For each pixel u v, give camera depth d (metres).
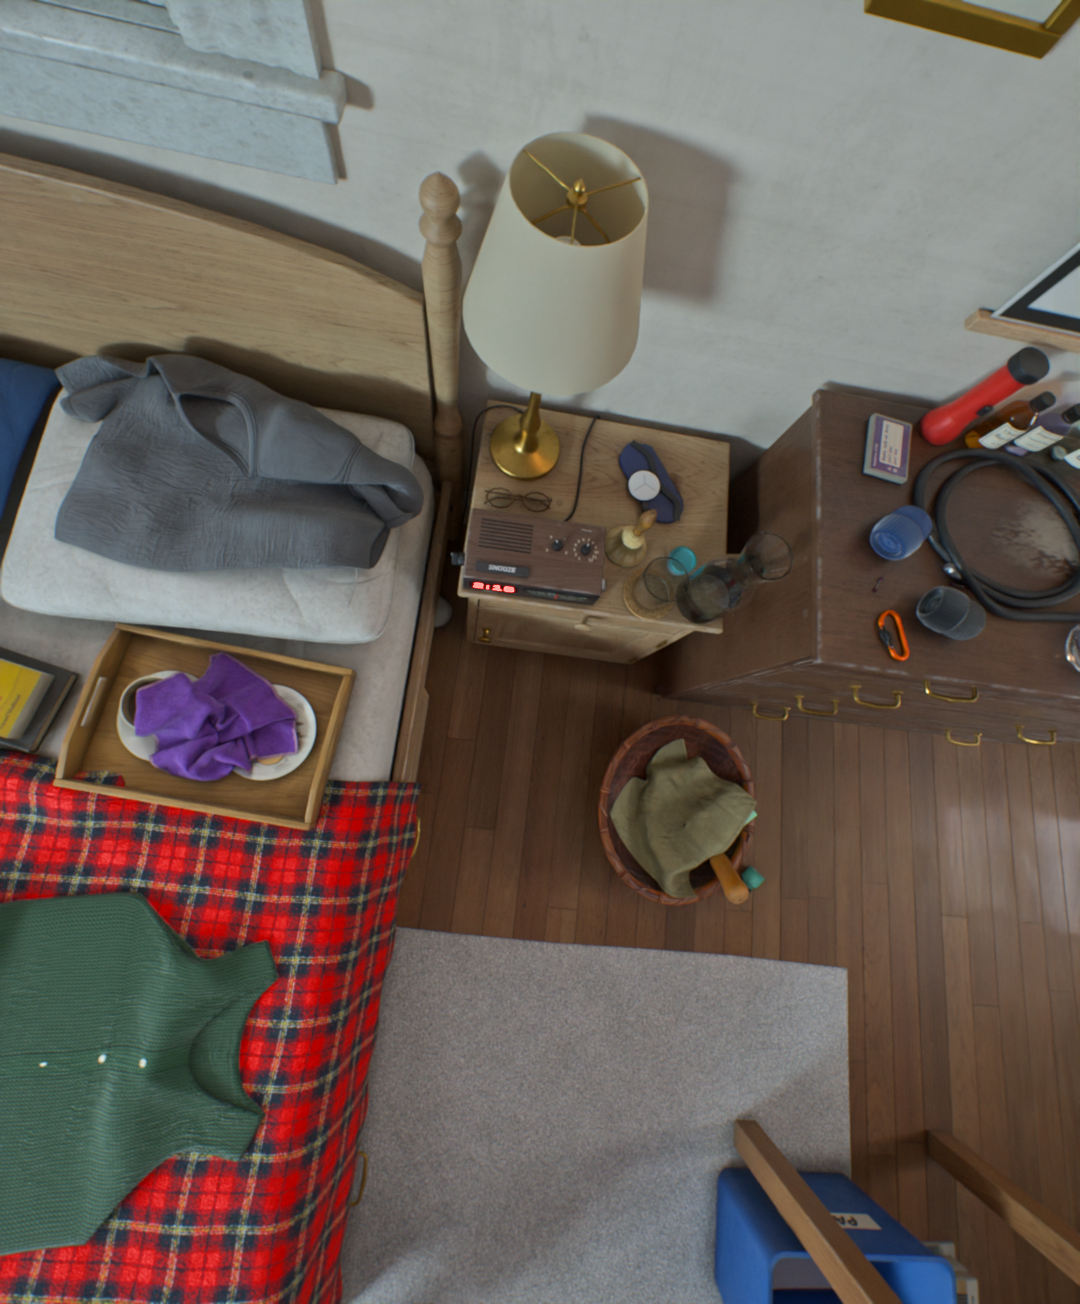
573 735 1.646
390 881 1.093
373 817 1.015
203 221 0.744
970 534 0.948
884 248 0.746
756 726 1.723
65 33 0.584
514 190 0.661
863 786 1.724
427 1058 1.414
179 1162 0.846
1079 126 0.592
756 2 0.527
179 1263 0.820
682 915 1.573
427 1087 1.400
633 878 1.435
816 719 1.753
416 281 0.887
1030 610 0.929
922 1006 1.601
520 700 1.649
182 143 0.701
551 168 0.656
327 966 0.934
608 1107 1.440
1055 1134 1.569
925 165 0.644
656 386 1.061
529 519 0.994
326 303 0.858
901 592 0.906
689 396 1.077
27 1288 0.793
